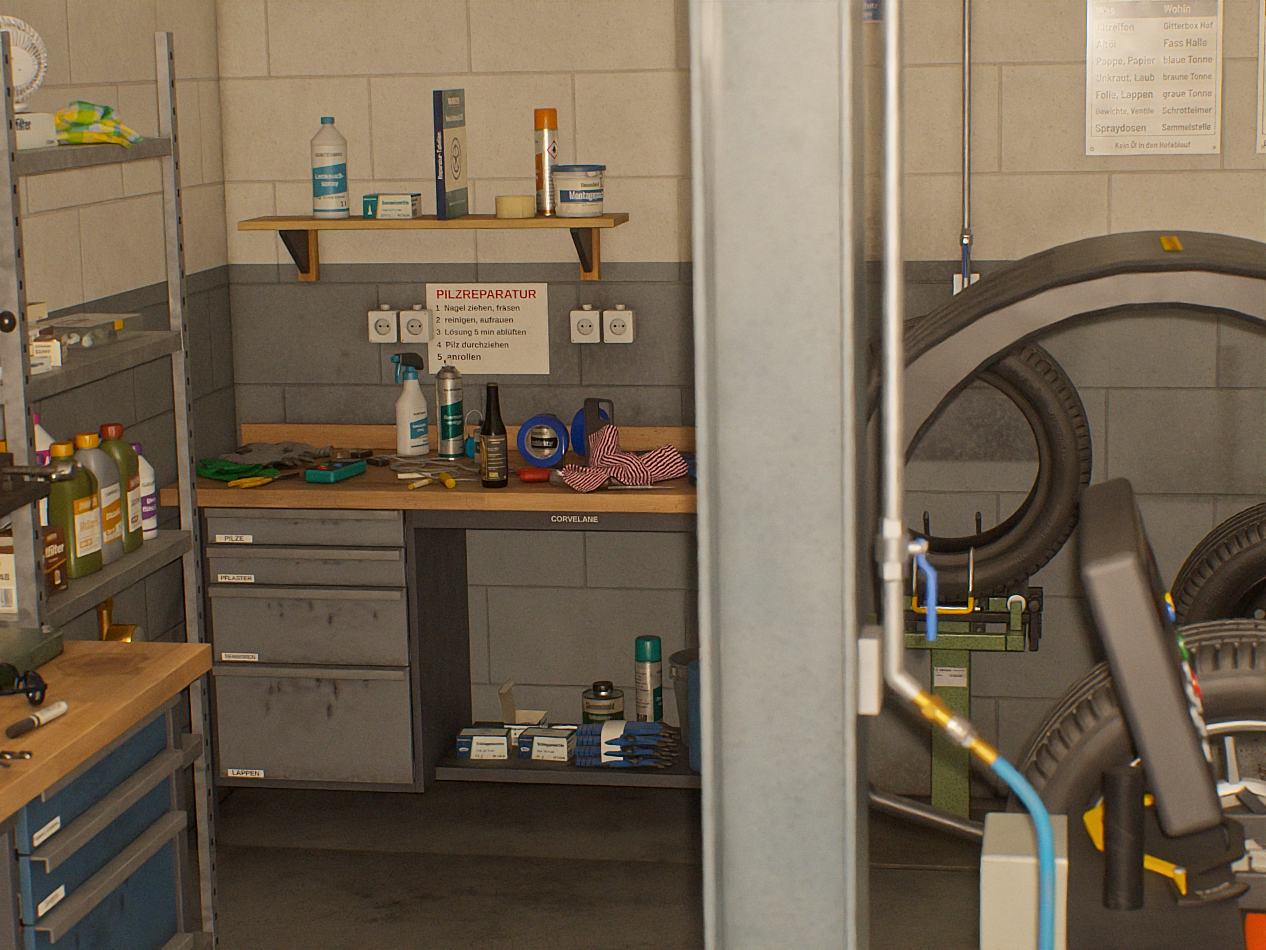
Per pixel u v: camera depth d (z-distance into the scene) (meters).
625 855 5.511
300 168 5.904
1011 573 5.307
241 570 5.505
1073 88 5.552
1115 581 2.361
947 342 3.449
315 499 5.397
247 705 5.559
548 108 5.703
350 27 5.822
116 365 4.212
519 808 5.868
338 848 5.601
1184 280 3.376
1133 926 2.568
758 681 2.266
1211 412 5.623
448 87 5.805
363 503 5.379
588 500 5.287
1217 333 5.590
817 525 2.230
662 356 5.827
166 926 3.749
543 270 5.841
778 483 2.230
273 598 5.503
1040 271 3.046
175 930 3.824
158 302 5.520
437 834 5.686
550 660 6.007
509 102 5.786
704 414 2.163
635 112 5.737
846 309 2.125
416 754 5.526
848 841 2.208
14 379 3.830
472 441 5.773
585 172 5.593
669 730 5.603
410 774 5.518
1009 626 5.274
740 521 2.242
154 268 5.494
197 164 5.758
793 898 2.296
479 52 5.778
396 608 5.455
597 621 5.969
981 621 5.305
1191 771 2.380
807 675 2.256
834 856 2.282
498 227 5.603
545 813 5.825
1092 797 3.097
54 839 3.322
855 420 2.164
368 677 5.467
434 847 5.594
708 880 2.238
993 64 5.574
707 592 2.191
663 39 5.696
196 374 5.765
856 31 2.134
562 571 5.963
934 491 5.768
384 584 5.450
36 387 3.886
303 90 5.869
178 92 5.630
